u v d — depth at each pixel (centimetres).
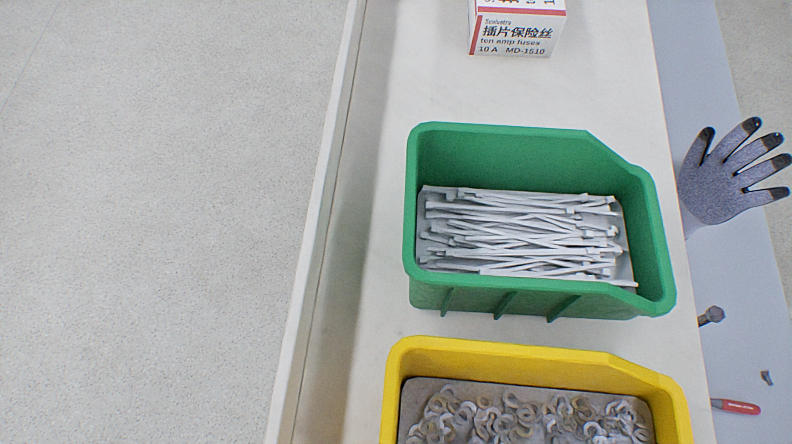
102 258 162.8
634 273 34.5
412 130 31.6
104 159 178.5
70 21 205.6
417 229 35.4
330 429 31.1
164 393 145.8
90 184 174.1
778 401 73.5
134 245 165.0
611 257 34.9
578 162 33.9
